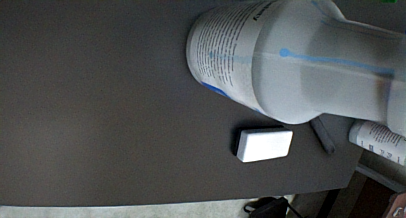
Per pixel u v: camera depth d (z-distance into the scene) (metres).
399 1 0.393
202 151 0.284
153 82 0.230
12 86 0.177
